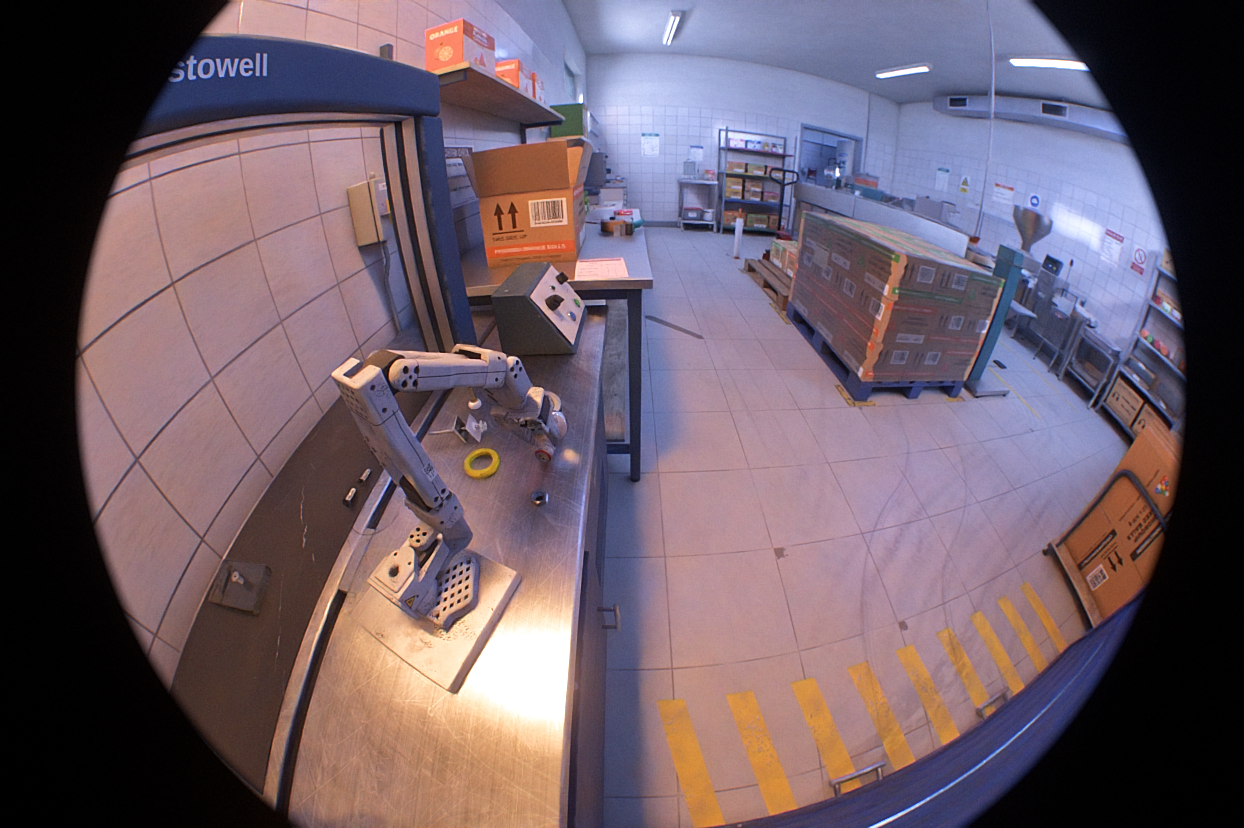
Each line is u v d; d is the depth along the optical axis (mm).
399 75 302
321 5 271
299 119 196
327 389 627
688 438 1658
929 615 814
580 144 3170
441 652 255
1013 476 1229
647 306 2953
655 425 1737
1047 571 733
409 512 413
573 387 653
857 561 1063
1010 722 273
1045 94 1161
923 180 4356
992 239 3170
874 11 1626
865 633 833
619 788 528
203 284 280
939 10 1096
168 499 201
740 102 4714
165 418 215
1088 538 580
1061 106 1064
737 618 954
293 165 424
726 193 5429
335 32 360
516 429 419
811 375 2087
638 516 1306
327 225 574
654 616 978
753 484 1415
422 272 537
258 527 336
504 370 340
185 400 258
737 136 5080
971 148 3031
